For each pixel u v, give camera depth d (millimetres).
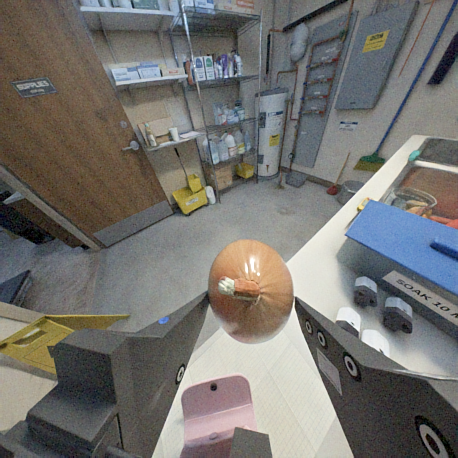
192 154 1924
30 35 787
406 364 186
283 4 1523
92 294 1285
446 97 962
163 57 1283
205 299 103
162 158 1720
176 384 68
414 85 1040
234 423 171
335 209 1675
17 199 1204
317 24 1373
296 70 1673
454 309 178
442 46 885
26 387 586
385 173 553
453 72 894
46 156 1074
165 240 1690
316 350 72
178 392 199
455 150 711
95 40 1010
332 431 158
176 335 69
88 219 1458
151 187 1695
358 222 276
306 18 1374
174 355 67
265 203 1961
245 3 1150
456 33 822
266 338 83
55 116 1006
